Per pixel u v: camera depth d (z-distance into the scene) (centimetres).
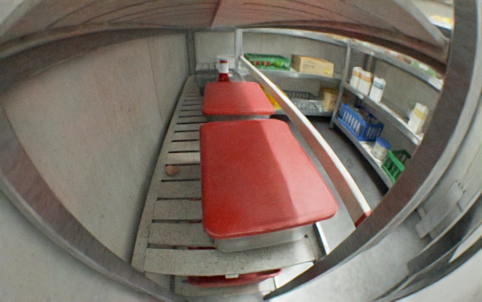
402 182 11.3
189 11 23.9
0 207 7.2
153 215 38.6
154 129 57.0
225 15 25.2
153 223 36.9
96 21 14.5
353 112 129.4
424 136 8.2
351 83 125.9
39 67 9.9
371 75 102.0
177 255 31.3
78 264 16.8
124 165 35.5
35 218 9.1
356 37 16.3
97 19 13.6
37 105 12.5
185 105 85.9
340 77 155.5
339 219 88.7
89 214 22.0
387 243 67.3
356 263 65.0
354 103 158.2
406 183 10.7
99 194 25.4
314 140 36.6
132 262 29.4
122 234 31.2
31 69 8.9
